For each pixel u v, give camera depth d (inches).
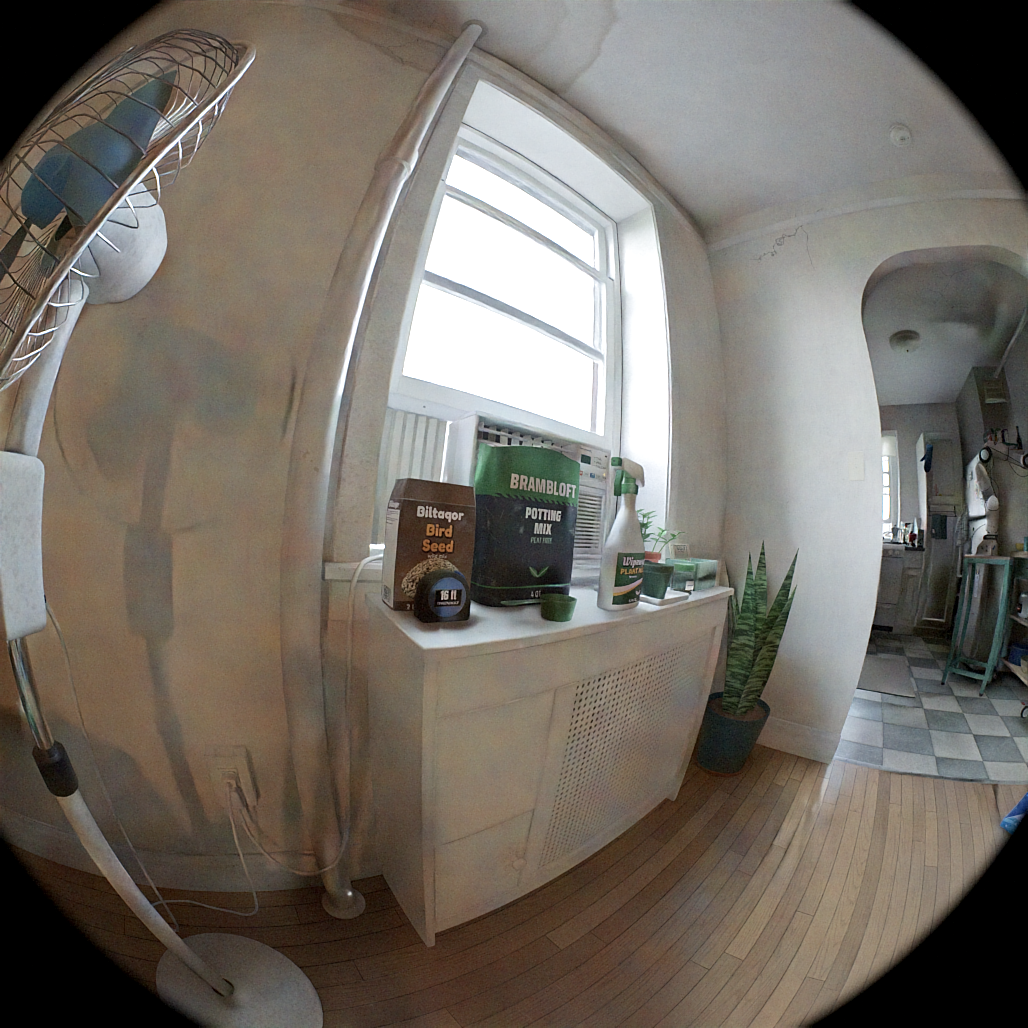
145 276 7.09
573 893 20.34
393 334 22.71
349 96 17.56
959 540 54.80
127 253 5.54
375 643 20.54
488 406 37.69
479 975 10.81
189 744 14.25
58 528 10.09
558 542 24.97
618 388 50.24
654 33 17.62
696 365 50.25
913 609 77.33
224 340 16.44
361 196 20.39
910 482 95.67
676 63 22.05
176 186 11.69
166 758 12.93
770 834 22.64
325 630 20.75
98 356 11.21
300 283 18.87
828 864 14.12
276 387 18.75
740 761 36.35
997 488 35.03
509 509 22.58
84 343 10.34
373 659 20.80
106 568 12.29
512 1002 8.13
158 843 10.10
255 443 18.20
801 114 21.06
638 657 24.13
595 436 47.68
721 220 54.39
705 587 34.02
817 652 39.41
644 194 44.36
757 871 17.85
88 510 11.59
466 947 13.72
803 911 9.94
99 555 12.02
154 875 8.24
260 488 18.48
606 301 50.00
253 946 7.52
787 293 45.99
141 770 11.41
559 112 33.27
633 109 33.74
